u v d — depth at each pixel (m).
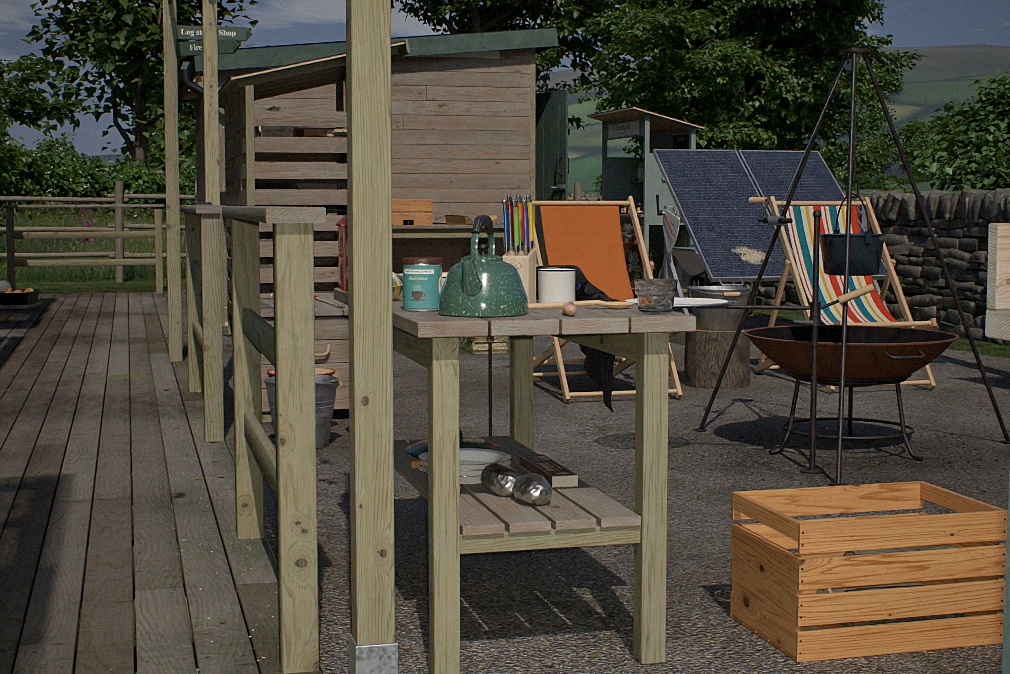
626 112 14.276
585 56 34.266
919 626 3.161
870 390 7.613
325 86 11.654
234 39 8.703
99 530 4.347
